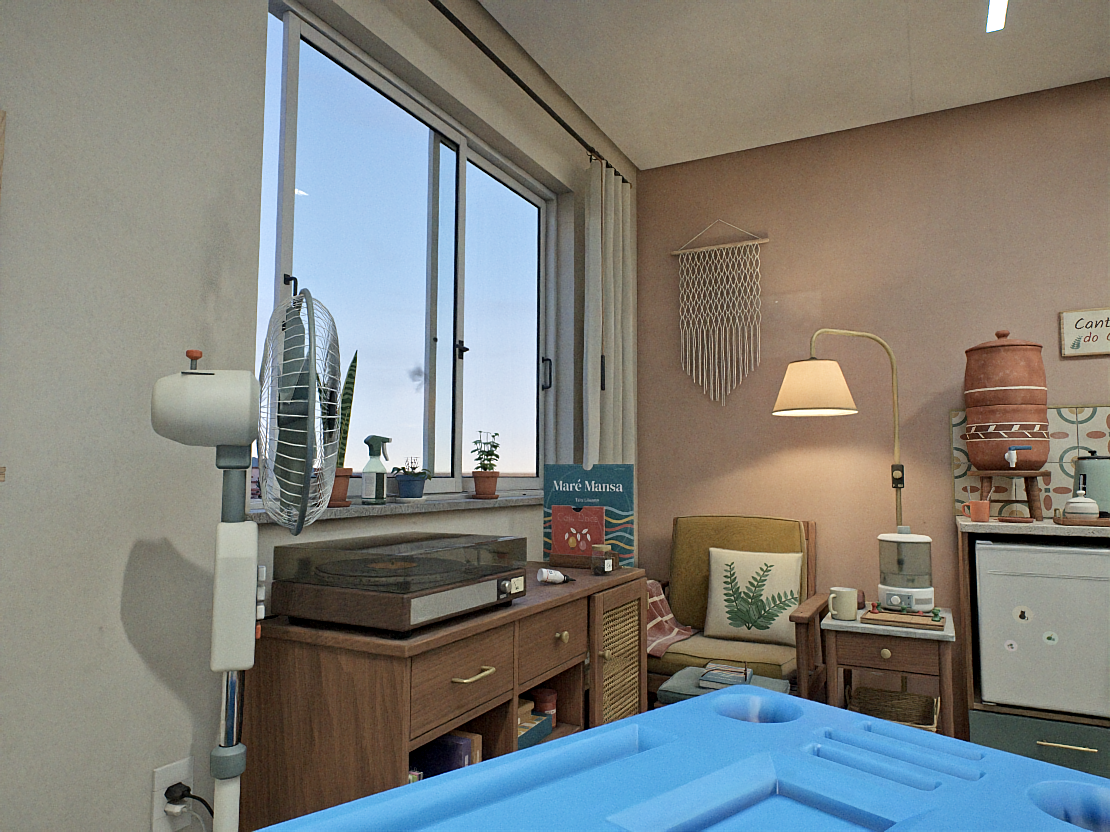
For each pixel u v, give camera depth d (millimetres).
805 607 2466
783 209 3183
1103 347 2609
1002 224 2793
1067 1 2222
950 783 717
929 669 2092
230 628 1082
